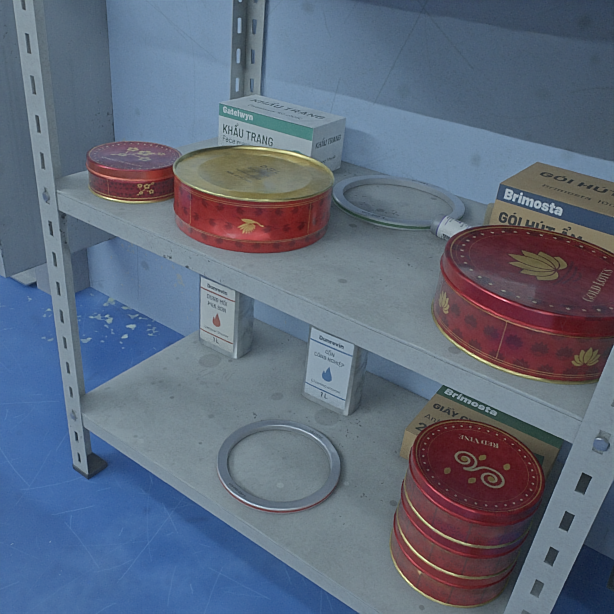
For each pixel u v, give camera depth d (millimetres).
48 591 958
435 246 833
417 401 1192
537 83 891
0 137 1223
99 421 1063
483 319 593
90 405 1095
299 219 762
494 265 633
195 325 1537
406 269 766
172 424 1074
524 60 890
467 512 744
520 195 790
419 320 665
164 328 1596
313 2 1041
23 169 1288
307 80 1102
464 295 603
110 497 1122
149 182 849
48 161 855
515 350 585
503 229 718
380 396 1195
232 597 978
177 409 1108
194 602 965
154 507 1112
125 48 1324
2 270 1342
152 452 1014
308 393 1162
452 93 965
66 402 1089
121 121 1415
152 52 1285
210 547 1052
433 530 782
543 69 880
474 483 780
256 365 1241
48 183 874
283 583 1008
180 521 1092
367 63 1026
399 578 858
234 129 1040
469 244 672
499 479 790
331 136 1012
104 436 1061
